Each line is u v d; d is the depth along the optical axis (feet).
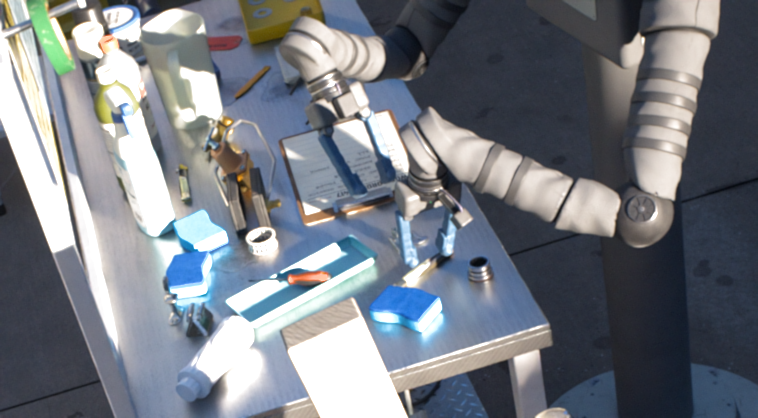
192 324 8.722
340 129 9.948
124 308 8.993
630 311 9.765
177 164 10.091
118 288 9.161
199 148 10.184
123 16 11.316
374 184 9.380
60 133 10.249
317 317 5.623
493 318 8.192
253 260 9.080
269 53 10.963
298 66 8.657
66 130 10.263
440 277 8.563
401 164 9.482
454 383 10.934
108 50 9.801
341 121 10.052
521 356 8.234
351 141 9.809
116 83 9.540
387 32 9.523
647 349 9.920
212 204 9.636
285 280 8.742
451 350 8.067
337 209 9.253
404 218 8.178
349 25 11.017
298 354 5.570
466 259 8.636
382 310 8.307
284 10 11.381
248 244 9.217
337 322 5.560
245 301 8.757
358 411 5.786
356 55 8.908
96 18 10.557
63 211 7.563
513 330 8.081
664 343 9.892
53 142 8.241
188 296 8.932
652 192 7.573
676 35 7.560
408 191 8.052
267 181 9.700
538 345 8.135
